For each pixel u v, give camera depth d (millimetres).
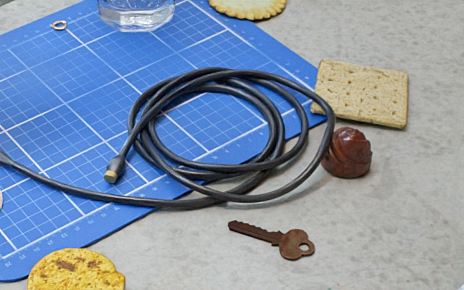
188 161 605
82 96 667
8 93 673
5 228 581
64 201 595
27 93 672
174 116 647
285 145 625
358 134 591
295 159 615
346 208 582
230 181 604
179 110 651
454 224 568
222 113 646
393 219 574
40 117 653
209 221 580
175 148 624
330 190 594
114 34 717
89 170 613
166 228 578
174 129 637
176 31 716
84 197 596
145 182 603
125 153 612
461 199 583
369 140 624
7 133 643
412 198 585
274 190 584
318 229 571
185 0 744
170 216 585
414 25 711
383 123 628
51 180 600
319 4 736
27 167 618
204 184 603
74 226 579
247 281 545
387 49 692
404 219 573
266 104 645
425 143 619
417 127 631
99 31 721
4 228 581
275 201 589
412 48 691
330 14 726
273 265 553
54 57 700
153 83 673
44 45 712
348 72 666
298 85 649
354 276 544
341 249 559
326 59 678
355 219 575
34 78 684
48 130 643
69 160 621
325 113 636
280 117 633
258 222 578
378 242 561
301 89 647
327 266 550
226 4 731
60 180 608
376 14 723
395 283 539
